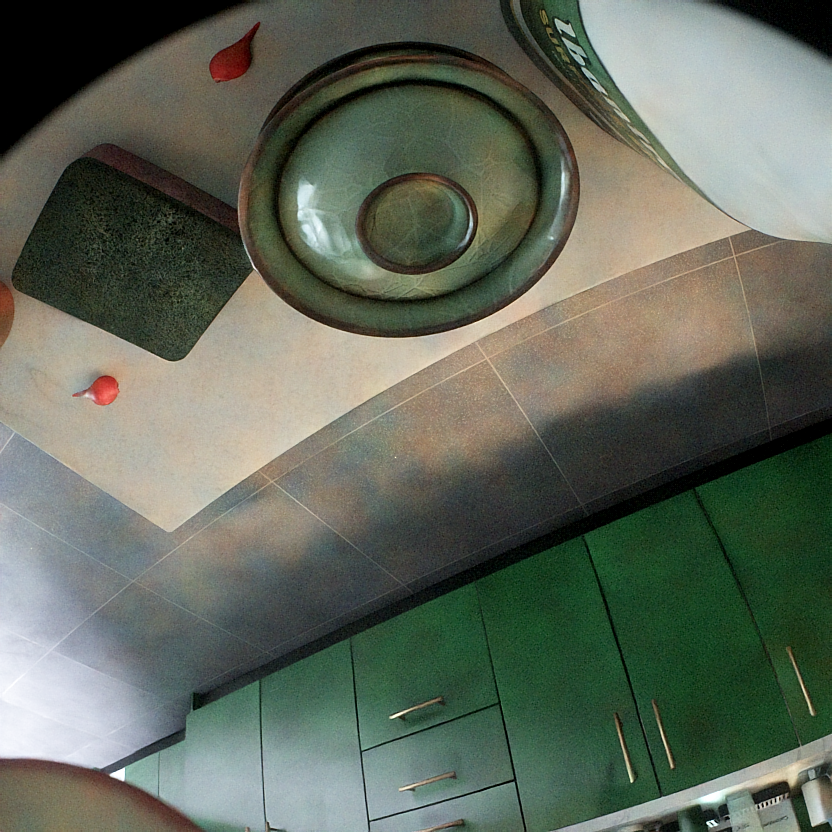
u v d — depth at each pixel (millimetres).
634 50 78
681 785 1282
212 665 2110
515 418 1381
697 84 75
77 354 221
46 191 143
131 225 154
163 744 2592
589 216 218
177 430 282
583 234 227
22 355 208
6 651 1747
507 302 187
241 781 1912
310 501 1501
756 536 1407
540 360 1238
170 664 2049
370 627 1981
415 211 142
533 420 1395
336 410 298
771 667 1279
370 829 1612
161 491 316
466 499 1606
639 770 1341
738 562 1407
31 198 142
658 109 94
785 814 1440
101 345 223
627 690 1428
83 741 2499
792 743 1195
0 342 172
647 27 69
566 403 1360
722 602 1392
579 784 1396
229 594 1768
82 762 2720
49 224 138
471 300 189
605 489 1657
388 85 115
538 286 251
